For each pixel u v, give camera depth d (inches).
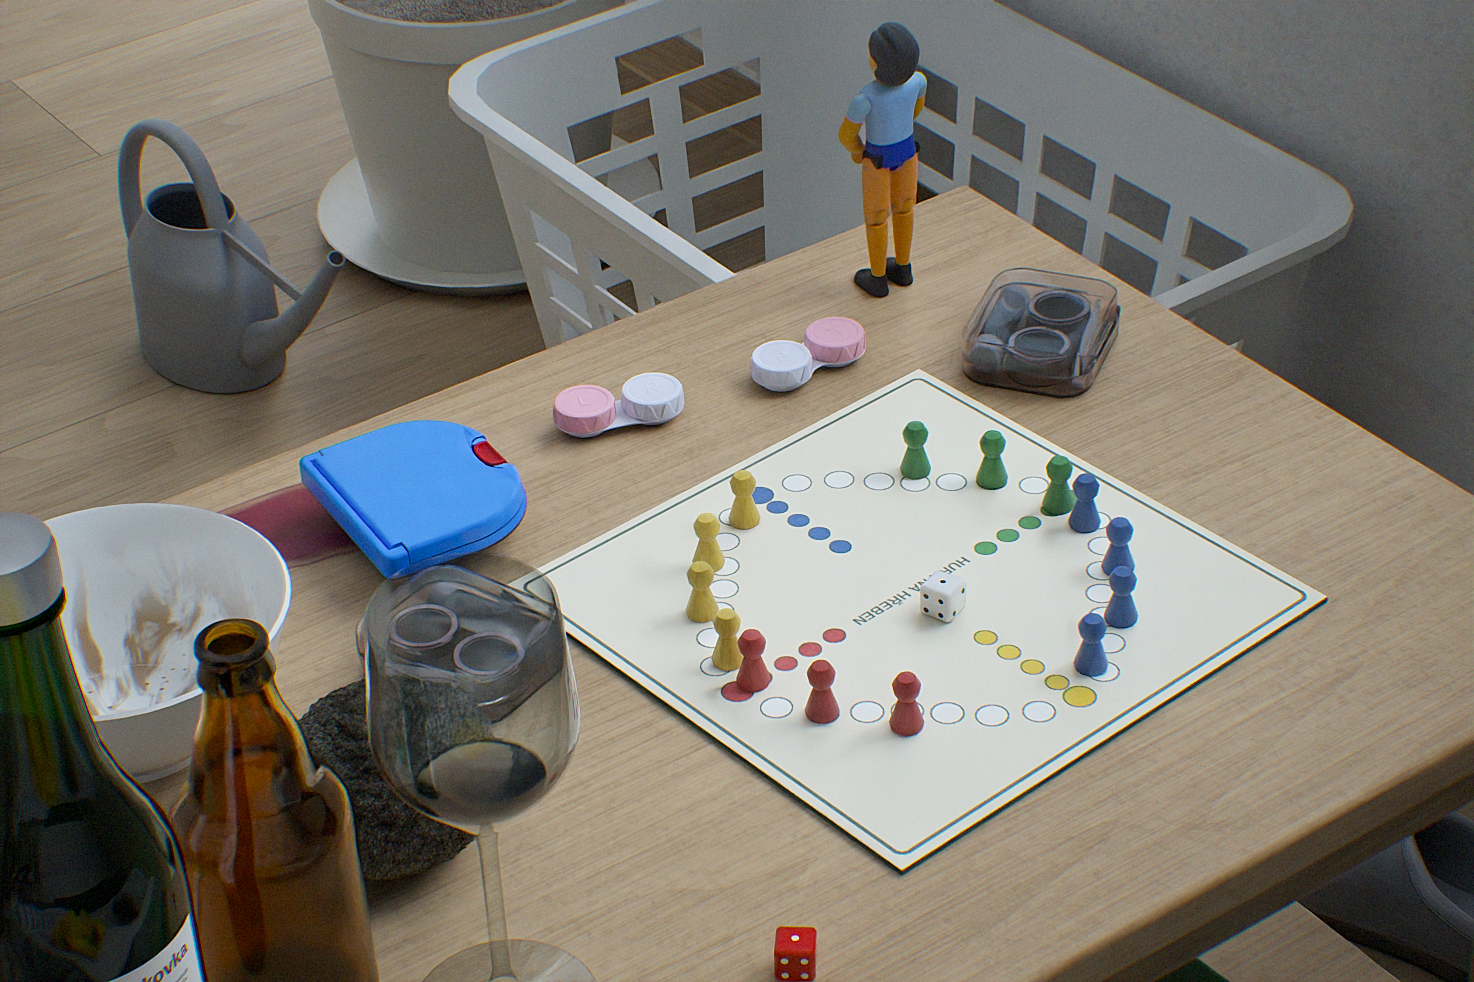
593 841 47.88
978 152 90.10
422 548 52.74
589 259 83.32
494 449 55.05
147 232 90.96
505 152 84.44
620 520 55.08
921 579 53.08
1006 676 50.75
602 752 49.68
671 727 50.15
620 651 51.69
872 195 59.72
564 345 60.08
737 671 51.13
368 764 45.85
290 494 56.11
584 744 49.87
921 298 61.07
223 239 90.04
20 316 96.34
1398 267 79.98
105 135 106.26
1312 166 81.31
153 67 110.49
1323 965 60.54
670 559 53.83
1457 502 54.60
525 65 87.27
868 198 59.81
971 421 57.12
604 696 50.89
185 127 106.54
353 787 45.79
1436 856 71.59
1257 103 82.20
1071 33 87.80
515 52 86.92
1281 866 47.57
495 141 83.29
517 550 54.42
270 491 56.25
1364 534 53.90
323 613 53.08
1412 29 76.29
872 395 57.98
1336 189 78.70
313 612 53.12
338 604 53.28
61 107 108.14
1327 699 50.14
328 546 54.71
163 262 90.43
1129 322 60.03
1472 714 49.68
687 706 50.40
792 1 92.14
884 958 45.48
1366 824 48.49
